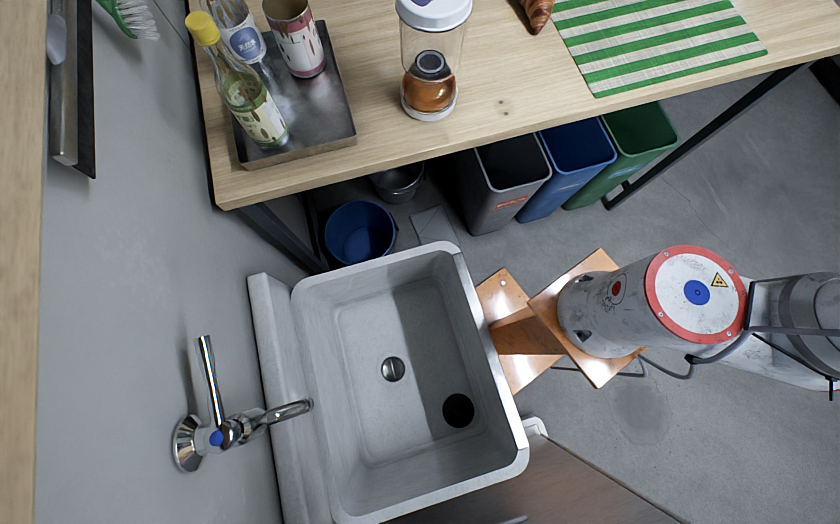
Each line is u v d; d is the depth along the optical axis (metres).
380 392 0.972
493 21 0.677
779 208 1.485
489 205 1.112
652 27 0.670
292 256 1.016
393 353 1.003
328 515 0.619
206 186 0.594
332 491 0.643
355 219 1.371
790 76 0.767
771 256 1.422
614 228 1.458
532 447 1.040
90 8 0.363
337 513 0.633
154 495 0.319
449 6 0.426
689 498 1.171
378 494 0.712
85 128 0.310
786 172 1.536
